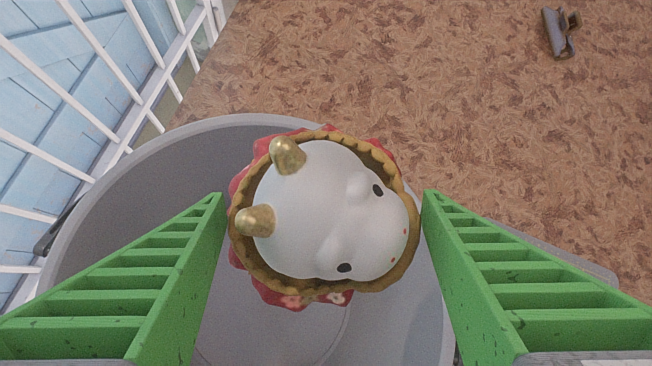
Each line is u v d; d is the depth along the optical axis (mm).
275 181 118
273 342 479
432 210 126
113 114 1238
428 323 293
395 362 326
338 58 586
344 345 459
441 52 608
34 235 1118
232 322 479
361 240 114
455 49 613
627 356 71
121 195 287
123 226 313
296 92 565
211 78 556
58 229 267
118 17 1047
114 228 302
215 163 342
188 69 1367
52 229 268
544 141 592
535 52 628
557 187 576
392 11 616
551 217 564
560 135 597
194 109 542
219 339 473
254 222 108
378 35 603
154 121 1015
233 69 563
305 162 116
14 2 763
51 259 252
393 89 584
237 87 557
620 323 81
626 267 559
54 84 634
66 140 1055
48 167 1032
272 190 117
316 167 116
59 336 81
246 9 588
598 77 630
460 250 102
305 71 575
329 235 113
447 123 581
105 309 89
